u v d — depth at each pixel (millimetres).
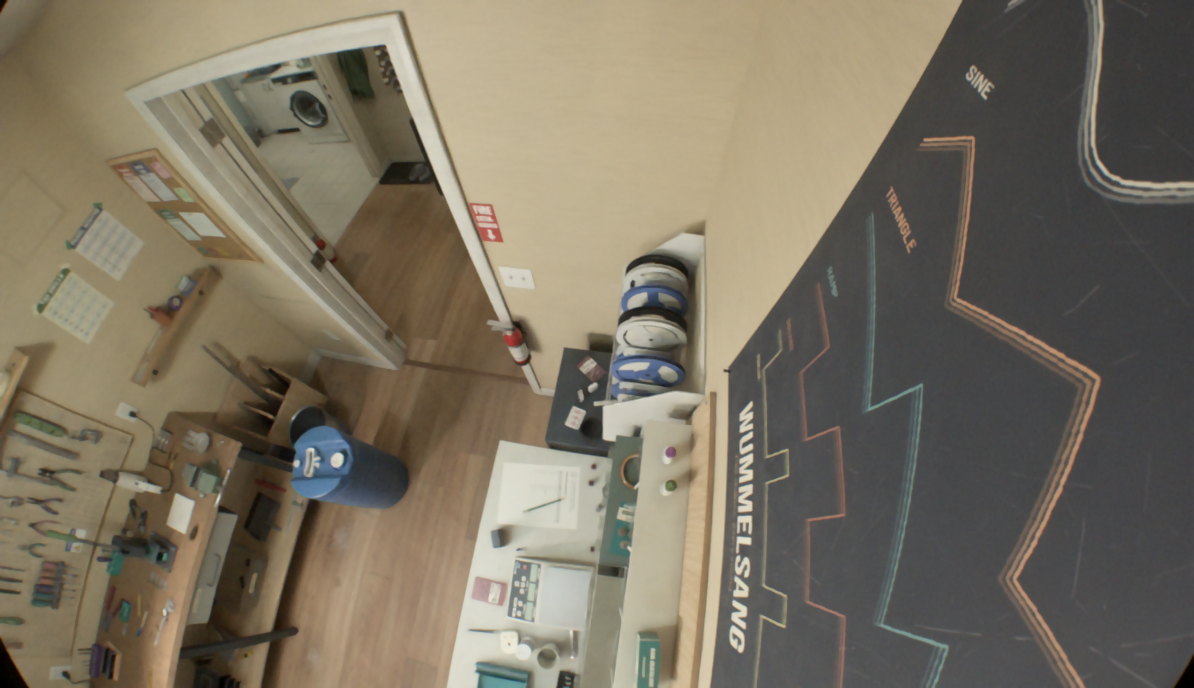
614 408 854
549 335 1654
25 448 646
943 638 113
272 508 1772
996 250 127
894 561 161
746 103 600
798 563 261
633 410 847
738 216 612
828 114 300
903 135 194
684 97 671
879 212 222
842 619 188
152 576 965
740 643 324
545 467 1302
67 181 773
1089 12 64
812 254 324
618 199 932
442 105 745
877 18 211
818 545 240
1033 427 101
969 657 97
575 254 1147
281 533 1709
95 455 952
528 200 975
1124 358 68
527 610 1026
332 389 2373
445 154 849
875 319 220
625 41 593
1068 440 85
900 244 199
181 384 1432
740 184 614
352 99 2860
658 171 838
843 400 247
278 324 2085
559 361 1892
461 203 990
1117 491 63
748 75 591
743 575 364
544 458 1318
